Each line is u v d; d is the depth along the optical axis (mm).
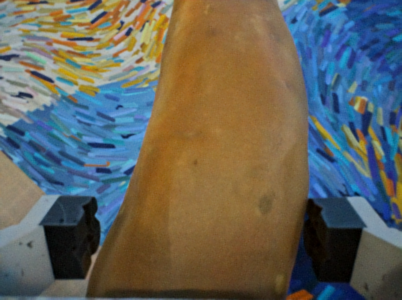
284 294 95
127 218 99
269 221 86
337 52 262
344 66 257
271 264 88
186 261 84
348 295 204
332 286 206
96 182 234
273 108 94
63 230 88
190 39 104
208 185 86
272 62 101
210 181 86
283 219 90
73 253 91
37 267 88
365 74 254
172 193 87
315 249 95
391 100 246
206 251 84
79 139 246
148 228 88
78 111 254
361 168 230
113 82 261
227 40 101
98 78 263
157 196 89
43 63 269
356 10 274
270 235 87
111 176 235
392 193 223
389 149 234
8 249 80
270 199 87
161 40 272
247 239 85
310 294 205
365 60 258
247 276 85
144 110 252
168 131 94
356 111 244
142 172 96
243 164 87
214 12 105
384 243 80
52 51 273
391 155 232
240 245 85
